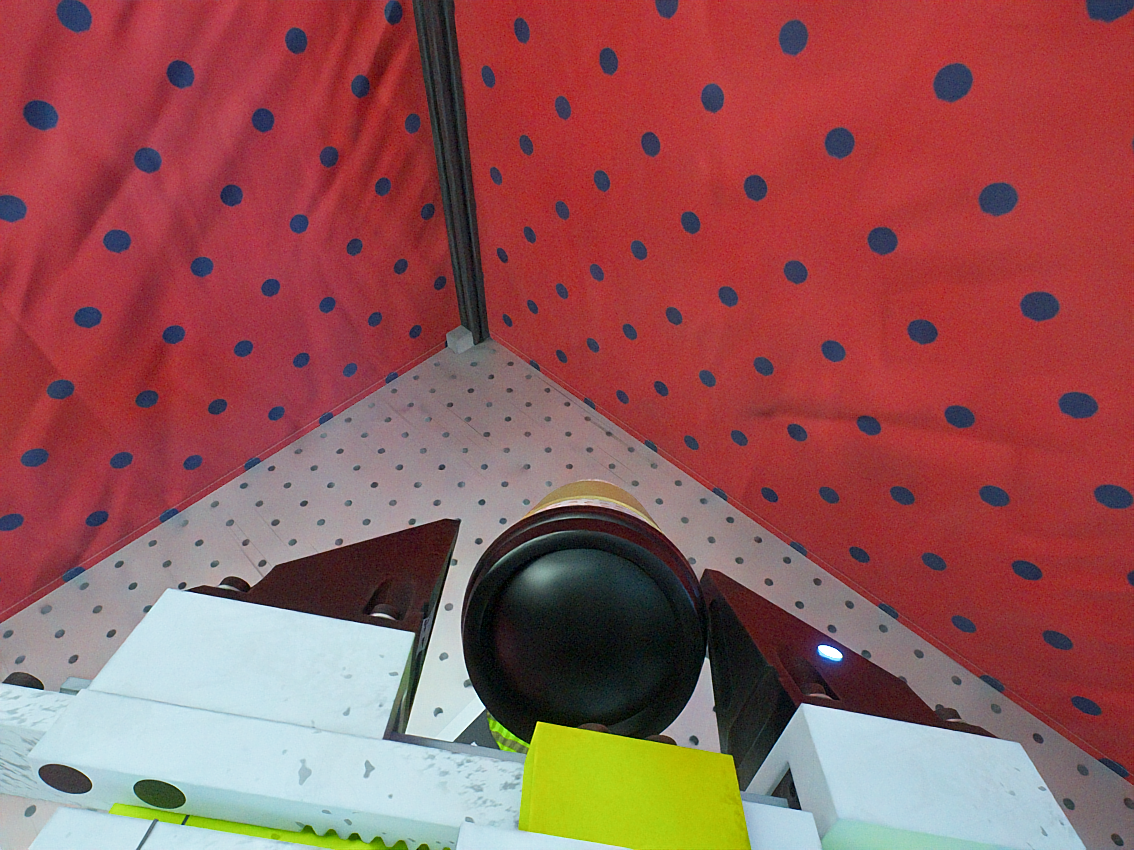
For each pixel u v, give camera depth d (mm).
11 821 364
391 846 87
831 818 98
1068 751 387
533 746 86
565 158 422
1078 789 374
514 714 158
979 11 231
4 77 296
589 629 154
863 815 97
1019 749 115
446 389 588
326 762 87
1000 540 347
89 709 86
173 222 383
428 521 495
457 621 442
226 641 100
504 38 401
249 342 464
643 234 410
